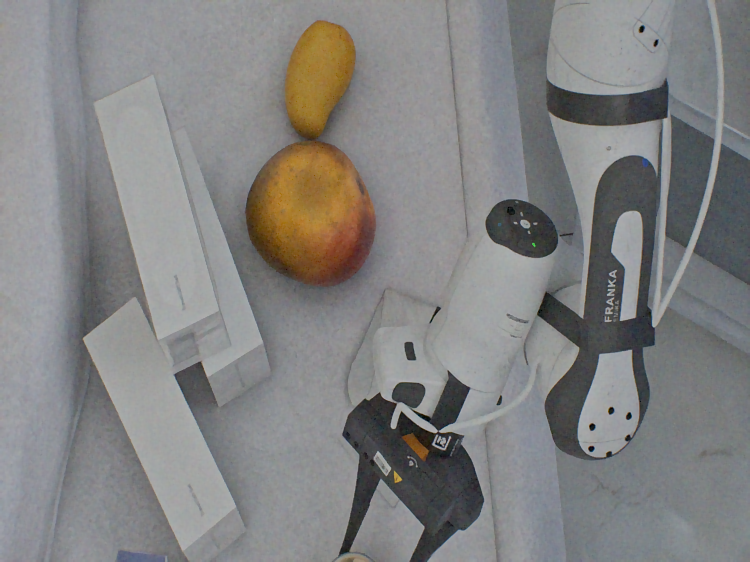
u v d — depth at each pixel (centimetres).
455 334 173.6
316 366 204.6
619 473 277.5
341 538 200.3
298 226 196.9
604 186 160.4
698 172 253.8
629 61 157.2
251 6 214.4
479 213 206.0
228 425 203.4
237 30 213.8
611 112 159.2
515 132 216.8
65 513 201.9
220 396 200.8
